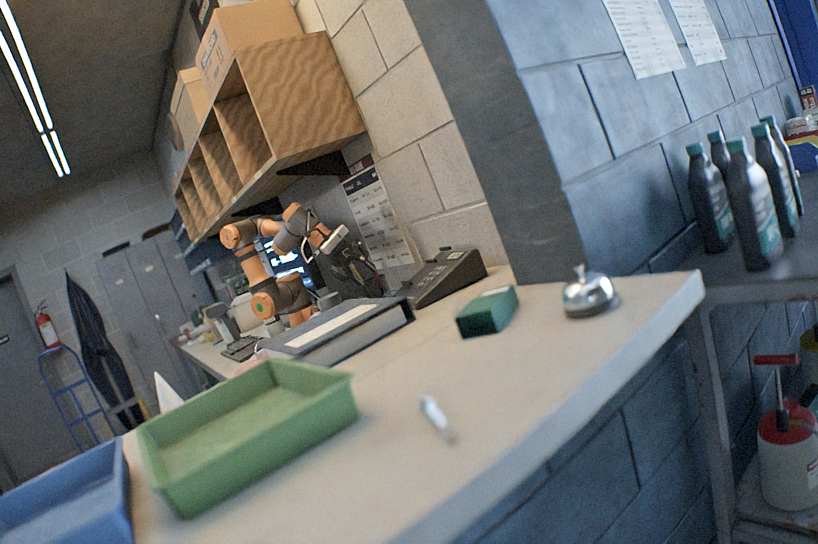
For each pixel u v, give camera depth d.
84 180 4.414
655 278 0.698
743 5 1.509
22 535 0.608
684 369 0.975
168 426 0.822
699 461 1.009
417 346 0.867
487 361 0.673
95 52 2.429
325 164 1.610
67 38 2.126
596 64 0.894
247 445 0.559
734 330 1.129
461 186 1.243
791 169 0.875
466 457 0.458
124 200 4.629
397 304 1.050
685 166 1.042
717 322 1.073
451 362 0.725
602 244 0.847
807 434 0.859
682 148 1.044
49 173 3.871
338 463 0.546
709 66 1.208
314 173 1.588
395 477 0.471
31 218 4.112
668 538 0.939
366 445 0.566
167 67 2.963
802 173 1.194
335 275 1.428
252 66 1.301
